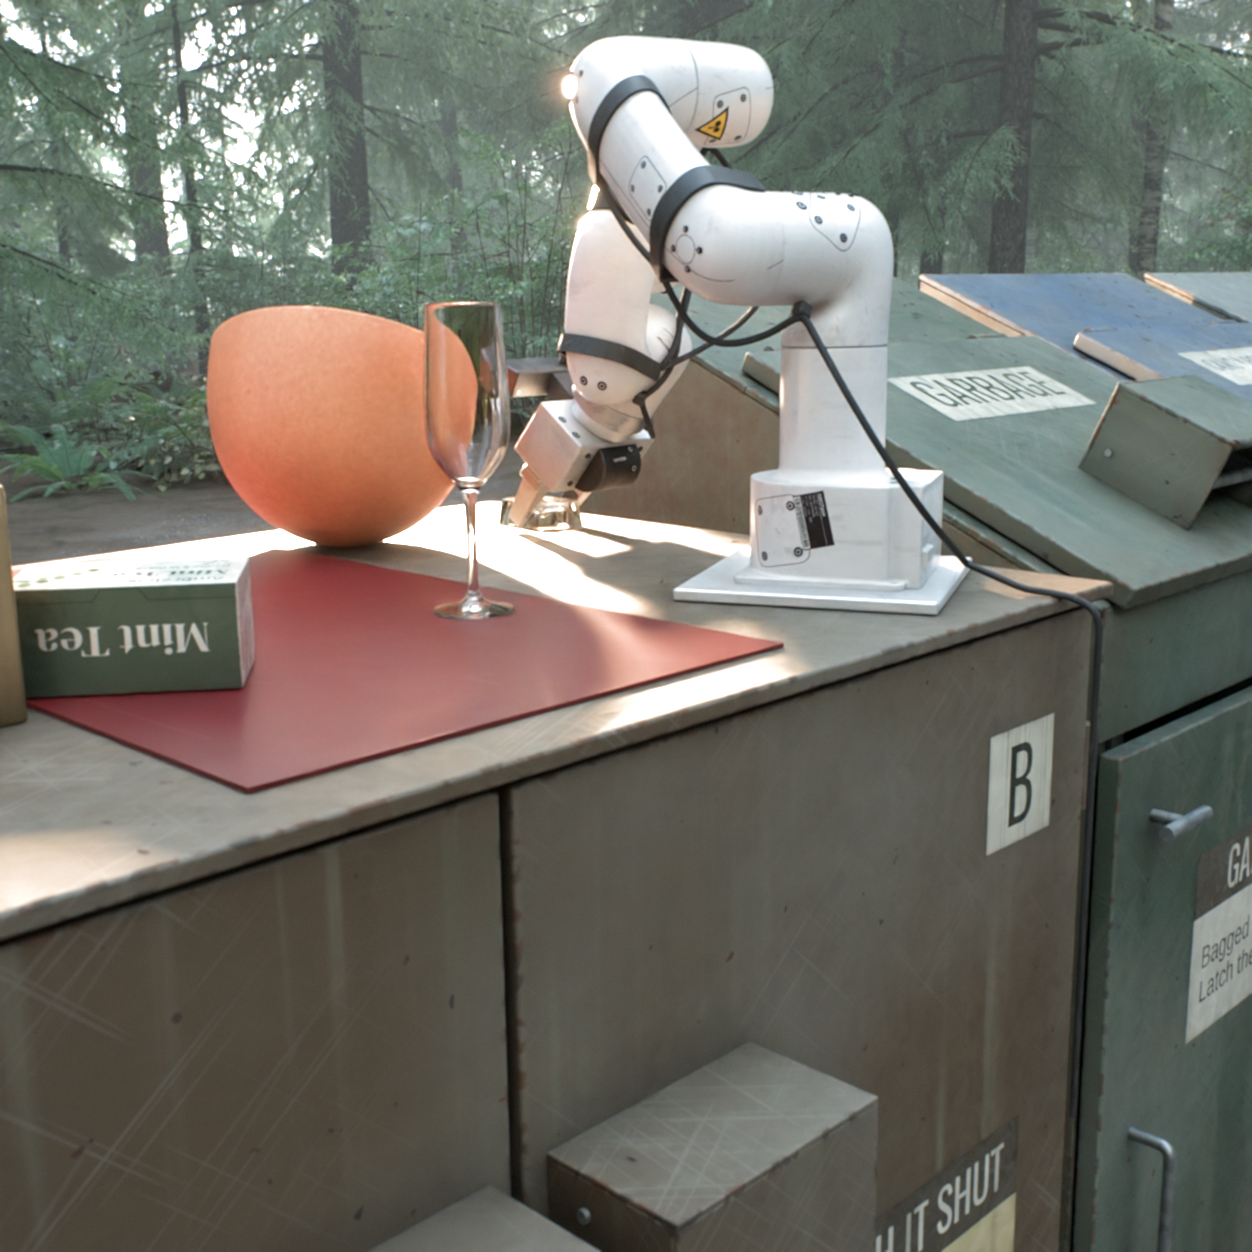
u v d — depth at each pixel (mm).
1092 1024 1408
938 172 15192
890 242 1120
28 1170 605
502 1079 789
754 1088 883
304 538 1359
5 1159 598
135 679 872
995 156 13313
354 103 20382
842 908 991
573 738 788
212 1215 671
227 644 875
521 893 779
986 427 1592
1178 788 1438
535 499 1445
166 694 874
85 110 10814
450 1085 763
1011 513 1396
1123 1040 1431
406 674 913
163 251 24565
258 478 1305
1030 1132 1231
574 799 797
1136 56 13053
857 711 971
